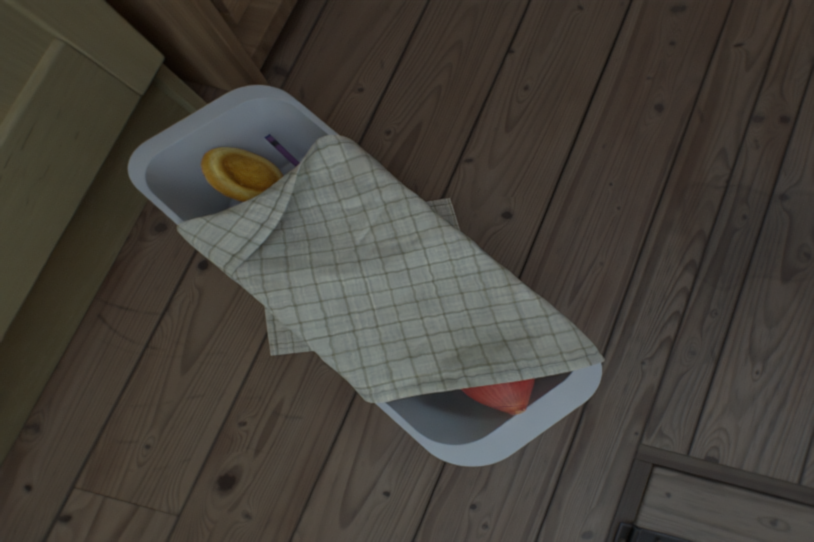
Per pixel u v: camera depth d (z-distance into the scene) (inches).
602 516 12.09
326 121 13.94
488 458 8.08
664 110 13.97
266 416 12.53
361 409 12.55
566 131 13.86
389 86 14.12
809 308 12.97
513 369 7.55
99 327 12.94
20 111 7.78
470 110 13.98
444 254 8.90
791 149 13.75
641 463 12.31
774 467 12.28
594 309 12.98
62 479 12.28
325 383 12.67
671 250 13.26
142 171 8.96
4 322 9.30
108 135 9.85
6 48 7.26
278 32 12.98
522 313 8.51
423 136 13.85
